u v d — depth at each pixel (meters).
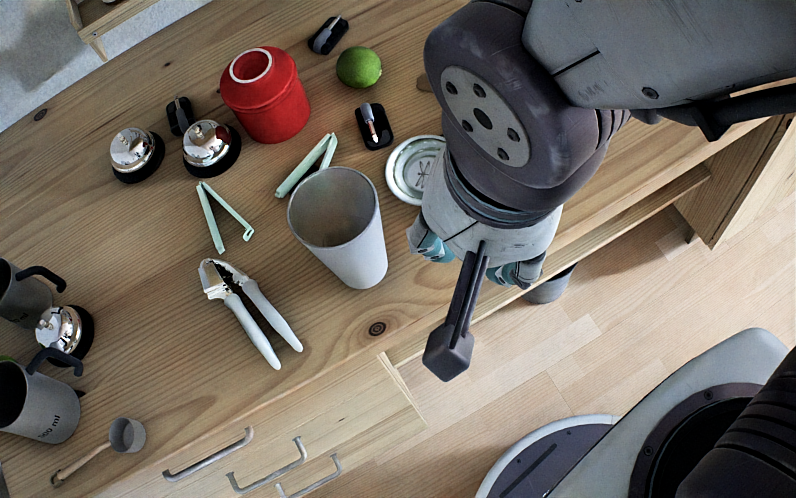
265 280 0.763
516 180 0.216
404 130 0.816
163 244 0.809
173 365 0.738
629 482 0.352
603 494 0.352
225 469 0.976
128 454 0.702
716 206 1.384
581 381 1.522
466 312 0.293
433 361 0.302
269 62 0.762
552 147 0.179
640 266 1.612
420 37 0.876
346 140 0.825
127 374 0.744
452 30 0.181
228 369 0.725
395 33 0.886
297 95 0.800
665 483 0.347
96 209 0.853
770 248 1.562
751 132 1.125
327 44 0.879
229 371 0.724
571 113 0.175
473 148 0.227
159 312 0.770
